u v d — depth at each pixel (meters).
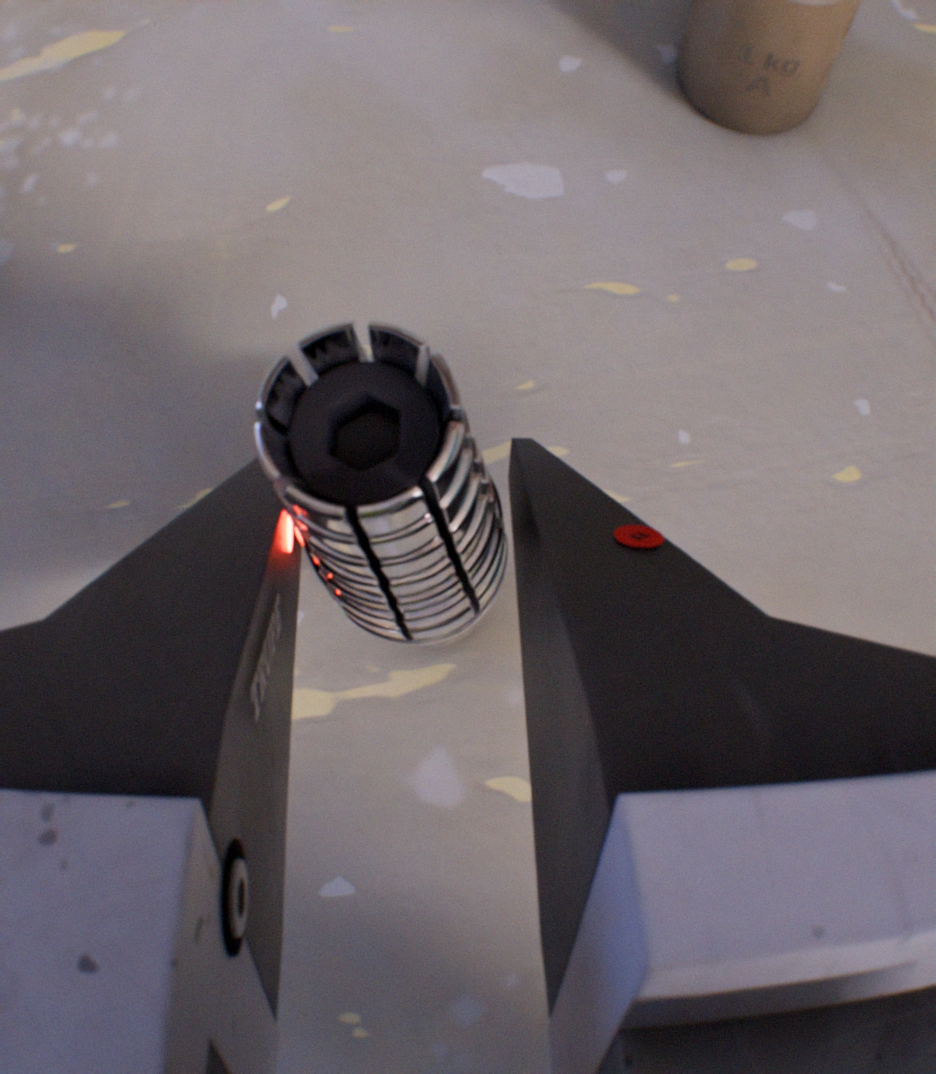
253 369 0.175
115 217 0.184
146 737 0.059
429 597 0.097
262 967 0.072
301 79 0.190
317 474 0.074
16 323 0.179
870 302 0.174
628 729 0.061
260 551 0.083
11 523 0.170
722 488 0.167
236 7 0.196
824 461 0.168
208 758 0.058
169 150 0.187
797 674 0.067
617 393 0.172
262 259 0.180
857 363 0.172
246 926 0.066
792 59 0.158
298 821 0.156
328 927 0.152
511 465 0.111
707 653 0.069
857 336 0.173
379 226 0.181
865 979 0.051
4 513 0.170
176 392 0.174
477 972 0.150
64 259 0.182
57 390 0.176
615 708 0.063
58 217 0.185
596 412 0.171
